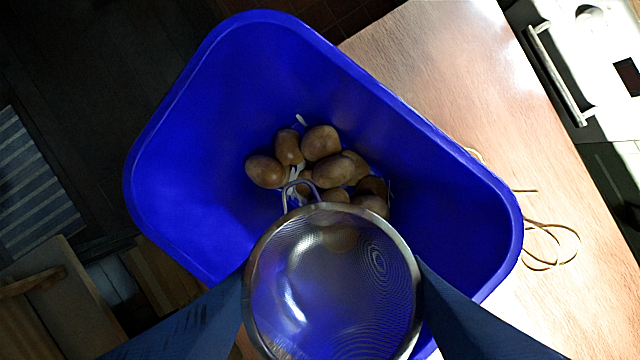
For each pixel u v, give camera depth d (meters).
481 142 0.568
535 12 0.626
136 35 1.422
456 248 0.280
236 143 0.407
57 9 1.451
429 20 0.557
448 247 0.293
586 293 0.575
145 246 1.126
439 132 0.213
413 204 0.430
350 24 1.314
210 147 0.345
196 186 0.344
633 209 0.673
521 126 0.558
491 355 0.059
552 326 0.588
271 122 0.474
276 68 0.313
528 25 0.659
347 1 1.306
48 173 1.538
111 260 1.555
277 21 0.218
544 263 0.578
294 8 1.334
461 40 0.554
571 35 0.582
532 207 0.570
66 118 1.502
